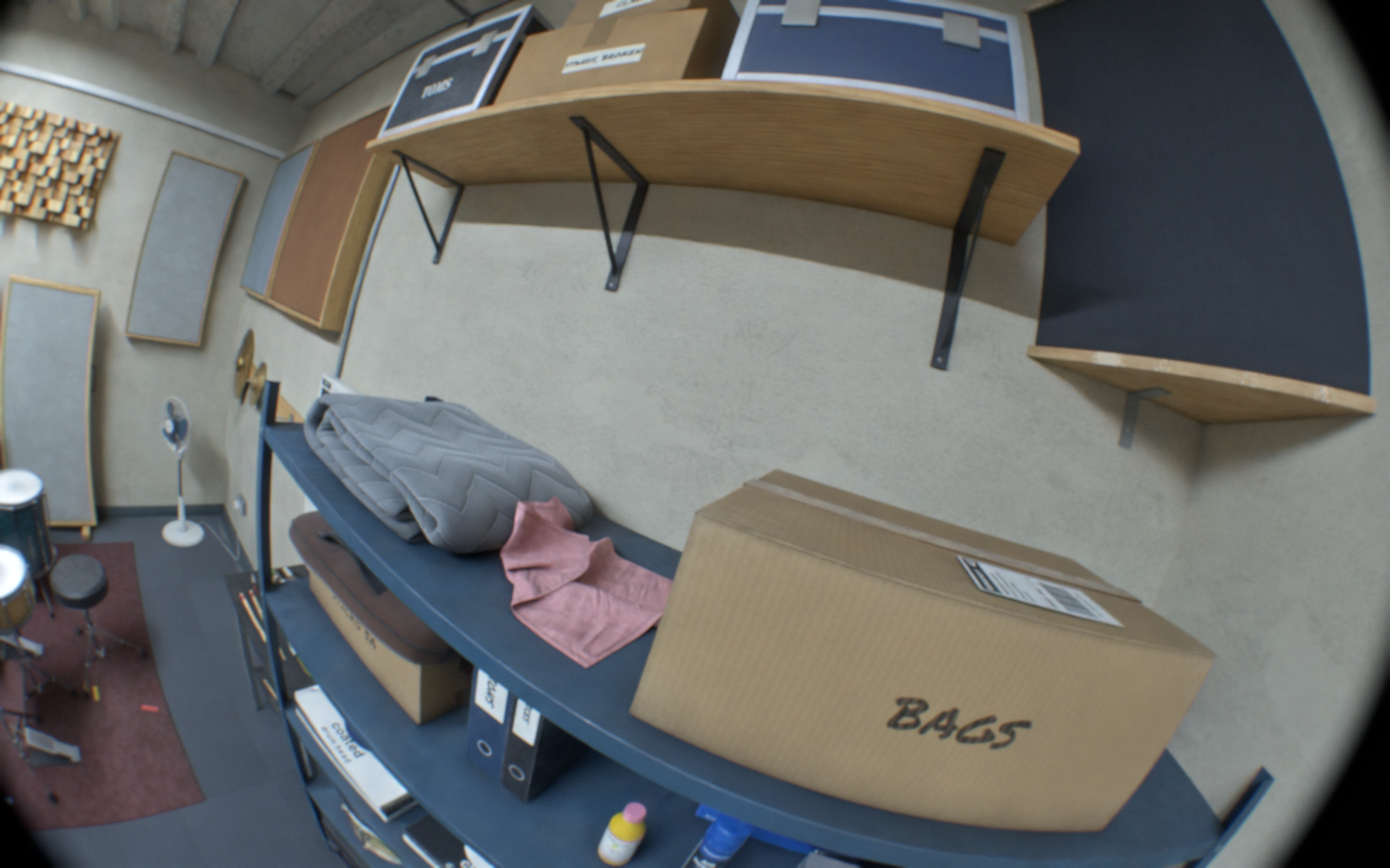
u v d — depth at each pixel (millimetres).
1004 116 344
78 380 980
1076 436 523
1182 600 337
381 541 461
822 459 699
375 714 522
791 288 737
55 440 821
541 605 457
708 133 604
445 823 387
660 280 838
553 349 929
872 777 243
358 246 1309
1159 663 156
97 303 1038
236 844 455
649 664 321
